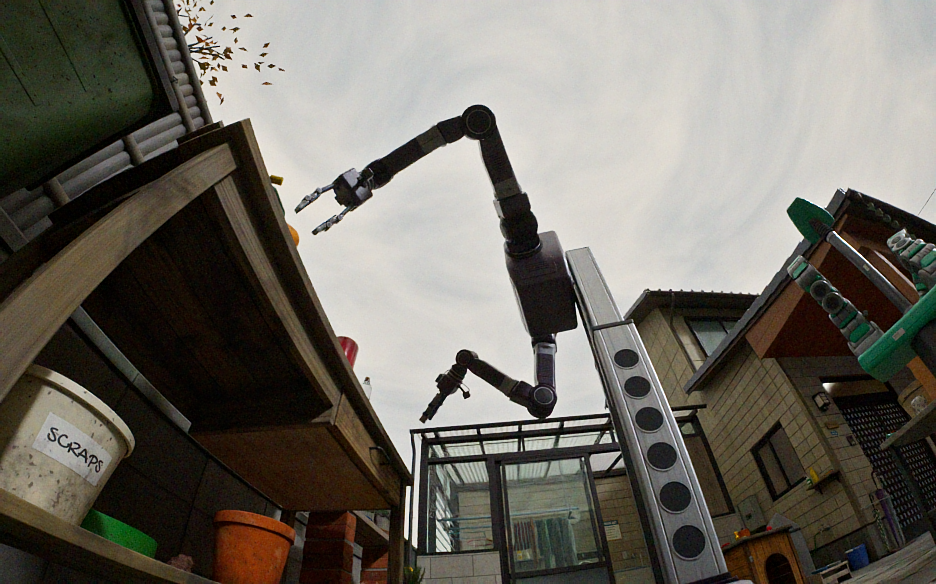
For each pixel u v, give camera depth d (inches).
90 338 19.34
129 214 8.04
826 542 123.03
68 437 6.70
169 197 9.99
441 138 30.38
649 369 30.87
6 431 4.78
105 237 7.15
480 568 118.00
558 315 43.24
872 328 41.48
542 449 148.27
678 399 265.61
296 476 36.50
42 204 12.60
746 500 177.86
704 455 147.99
